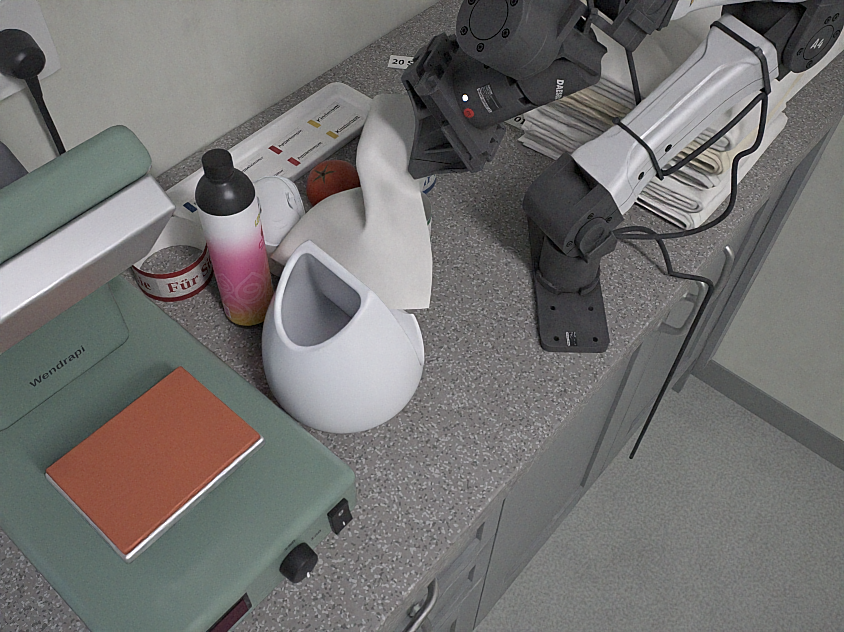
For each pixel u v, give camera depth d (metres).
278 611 0.669
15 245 0.411
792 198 1.401
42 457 0.666
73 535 0.626
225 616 0.610
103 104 0.874
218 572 0.612
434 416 0.785
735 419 1.851
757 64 0.740
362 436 0.770
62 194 0.423
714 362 1.848
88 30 0.812
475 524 0.736
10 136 0.810
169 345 0.737
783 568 1.640
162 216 0.452
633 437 1.816
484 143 0.679
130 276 0.883
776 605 1.595
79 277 0.439
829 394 1.681
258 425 0.689
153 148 0.962
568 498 1.477
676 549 1.659
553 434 0.788
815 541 1.677
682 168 0.886
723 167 0.854
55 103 0.828
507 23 0.550
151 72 0.900
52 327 0.650
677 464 1.777
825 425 1.740
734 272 1.484
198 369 0.722
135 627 0.586
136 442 0.615
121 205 0.442
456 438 0.771
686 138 0.778
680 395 1.886
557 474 1.237
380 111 0.762
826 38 0.745
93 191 0.432
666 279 0.899
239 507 0.644
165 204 0.453
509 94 0.635
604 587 1.608
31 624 0.658
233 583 0.608
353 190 0.818
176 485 0.594
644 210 0.964
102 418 0.690
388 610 0.672
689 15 0.951
